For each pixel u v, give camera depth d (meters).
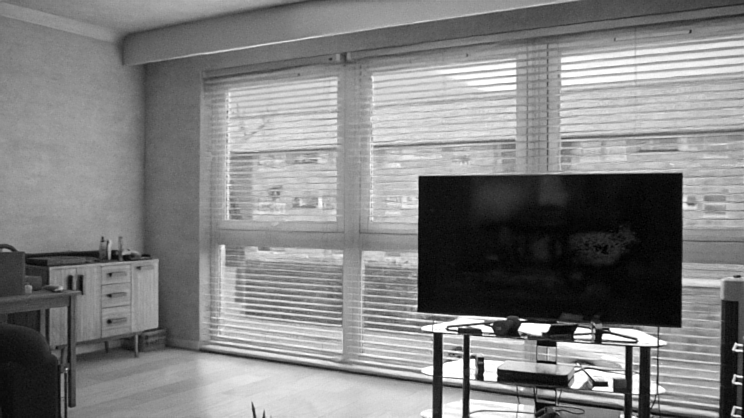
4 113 4.625
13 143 4.682
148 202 5.628
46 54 4.887
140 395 4.045
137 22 5.082
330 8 4.464
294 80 5.056
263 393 4.124
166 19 5.003
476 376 3.309
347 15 4.399
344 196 4.831
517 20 4.076
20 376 2.367
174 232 5.479
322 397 4.047
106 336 4.776
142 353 5.231
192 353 5.254
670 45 3.679
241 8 4.730
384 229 4.562
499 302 3.428
